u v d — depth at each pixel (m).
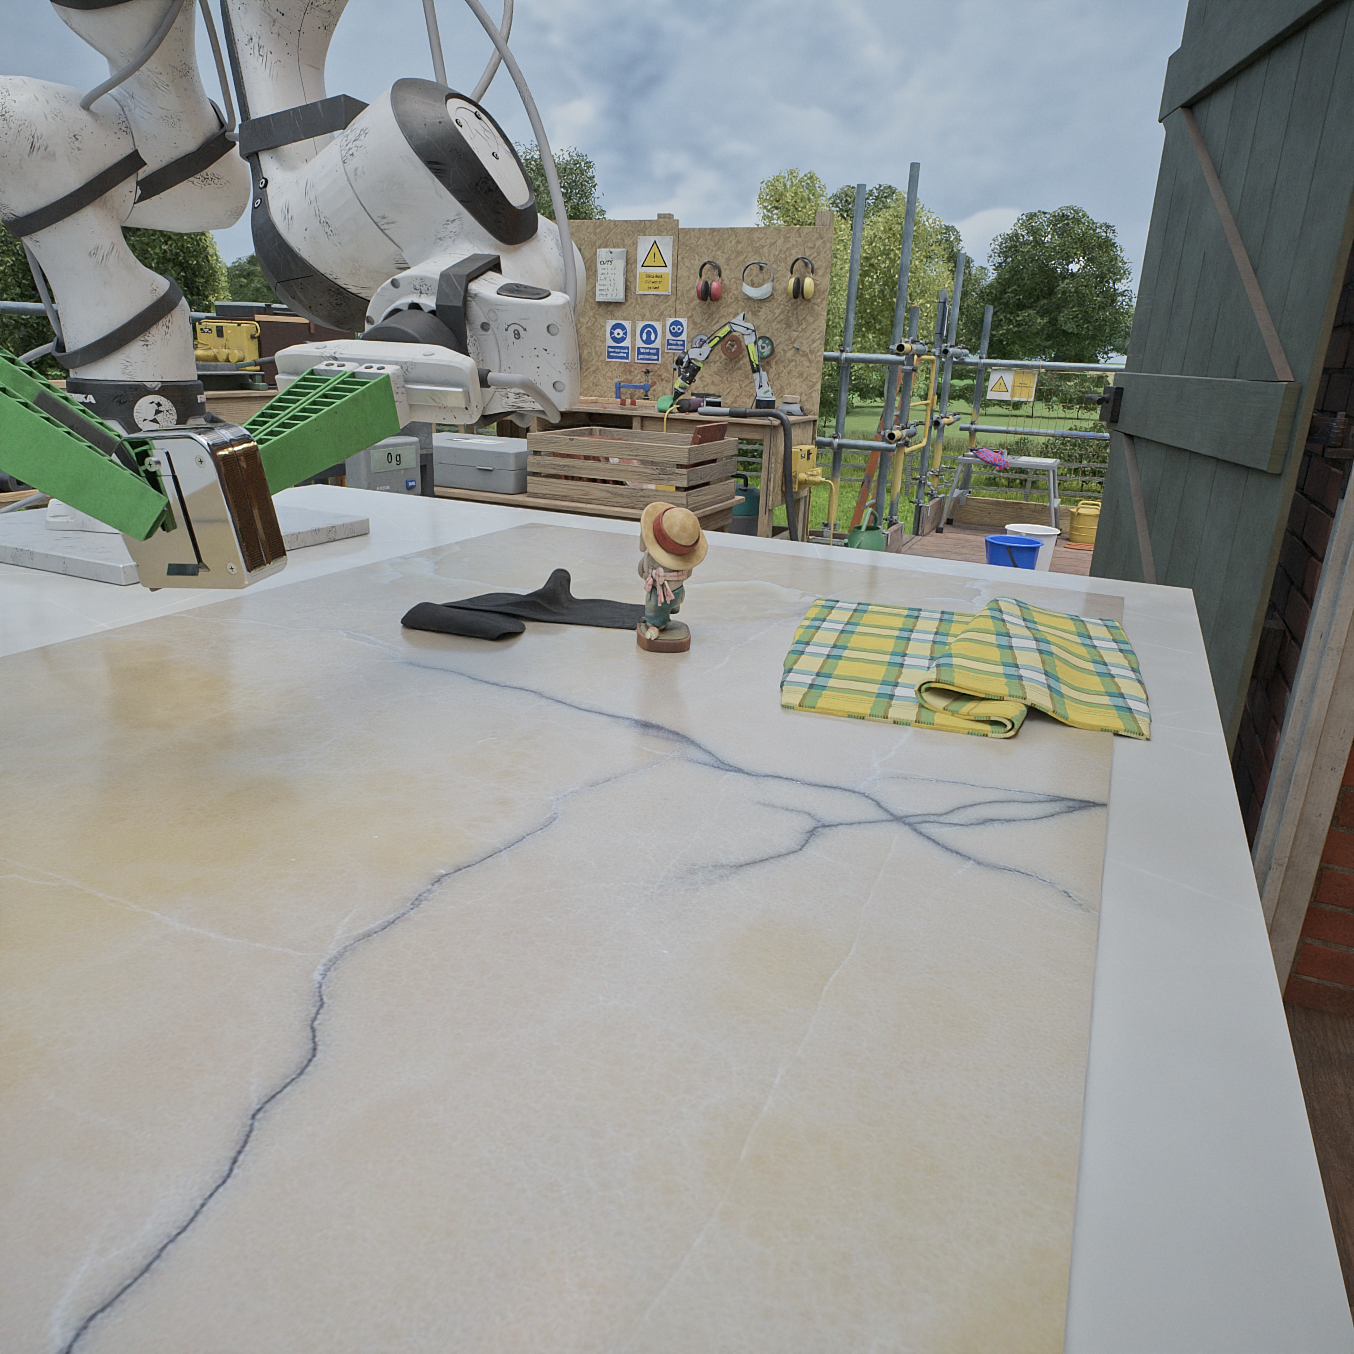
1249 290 1.715
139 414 0.917
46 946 0.339
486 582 0.874
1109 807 0.487
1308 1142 0.280
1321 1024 1.738
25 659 0.625
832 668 0.663
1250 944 0.375
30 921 0.353
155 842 0.411
